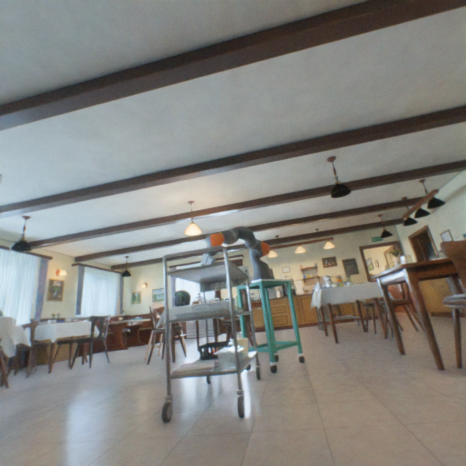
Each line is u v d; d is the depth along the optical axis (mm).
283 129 3274
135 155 3425
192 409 1603
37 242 5899
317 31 2019
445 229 5808
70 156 3293
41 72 2216
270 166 4070
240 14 1968
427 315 1881
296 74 2529
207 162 3733
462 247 1616
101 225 5525
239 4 1904
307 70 2501
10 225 5008
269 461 943
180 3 1856
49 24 1885
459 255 1623
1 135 2831
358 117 3224
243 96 2708
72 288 7209
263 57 2172
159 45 2117
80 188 4038
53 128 2822
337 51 2349
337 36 2075
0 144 2956
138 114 2774
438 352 1808
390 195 5808
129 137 3091
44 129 2821
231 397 1747
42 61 2130
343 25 1998
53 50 2058
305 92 2753
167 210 5189
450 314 5251
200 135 3202
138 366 3687
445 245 1669
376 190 5450
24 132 2828
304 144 3515
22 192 3955
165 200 4763
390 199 6045
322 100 2888
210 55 2123
